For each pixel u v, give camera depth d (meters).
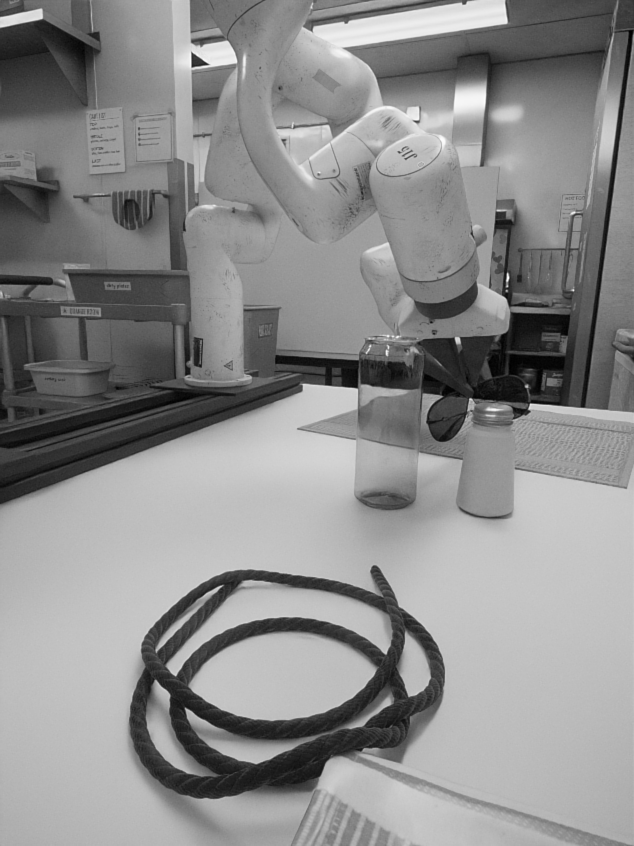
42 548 0.461
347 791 0.213
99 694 0.296
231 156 0.889
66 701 0.291
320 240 0.513
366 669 0.321
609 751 0.267
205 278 0.960
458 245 0.481
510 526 0.528
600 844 0.196
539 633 0.360
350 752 0.232
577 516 0.557
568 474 0.682
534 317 4.337
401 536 0.501
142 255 2.478
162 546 0.470
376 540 0.491
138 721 0.267
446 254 0.482
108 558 0.447
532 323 4.351
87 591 0.397
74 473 0.638
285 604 0.386
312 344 2.345
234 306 0.986
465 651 0.340
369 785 0.217
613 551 0.481
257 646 0.340
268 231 1.012
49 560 0.441
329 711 0.277
